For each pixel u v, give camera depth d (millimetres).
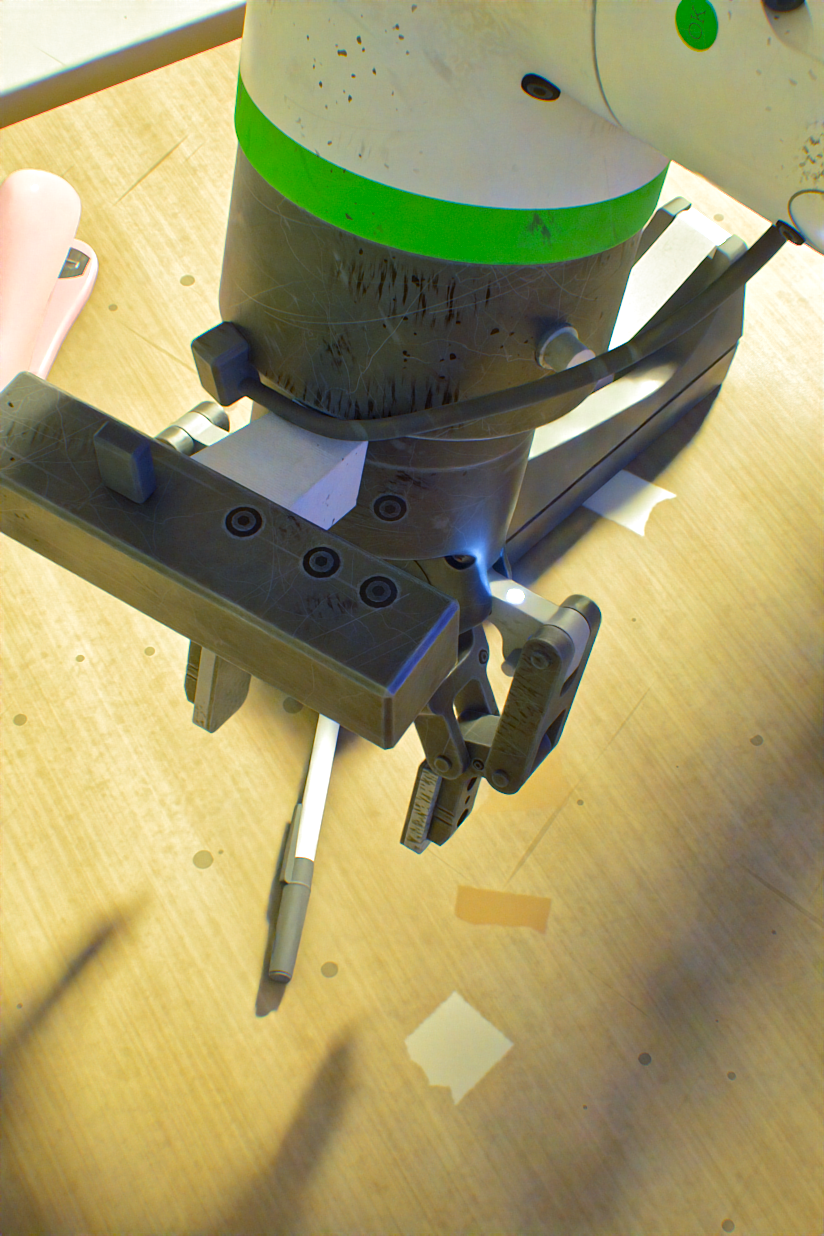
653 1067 606
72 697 683
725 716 674
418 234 428
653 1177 587
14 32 874
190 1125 599
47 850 651
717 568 707
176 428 561
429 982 623
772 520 718
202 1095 604
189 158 827
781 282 782
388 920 635
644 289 709
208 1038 614
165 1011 619
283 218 446
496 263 433
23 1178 591
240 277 470
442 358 451
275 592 435
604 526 718
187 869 646
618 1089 602
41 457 455
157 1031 616
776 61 331
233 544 442
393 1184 588
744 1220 579
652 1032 612
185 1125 599
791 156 340
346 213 431
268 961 628
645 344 430
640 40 352
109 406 755
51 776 667
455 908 637
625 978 622
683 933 630
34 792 663
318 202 434
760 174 351
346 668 425
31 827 656
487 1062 608
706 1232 578
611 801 657
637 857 645
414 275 437
